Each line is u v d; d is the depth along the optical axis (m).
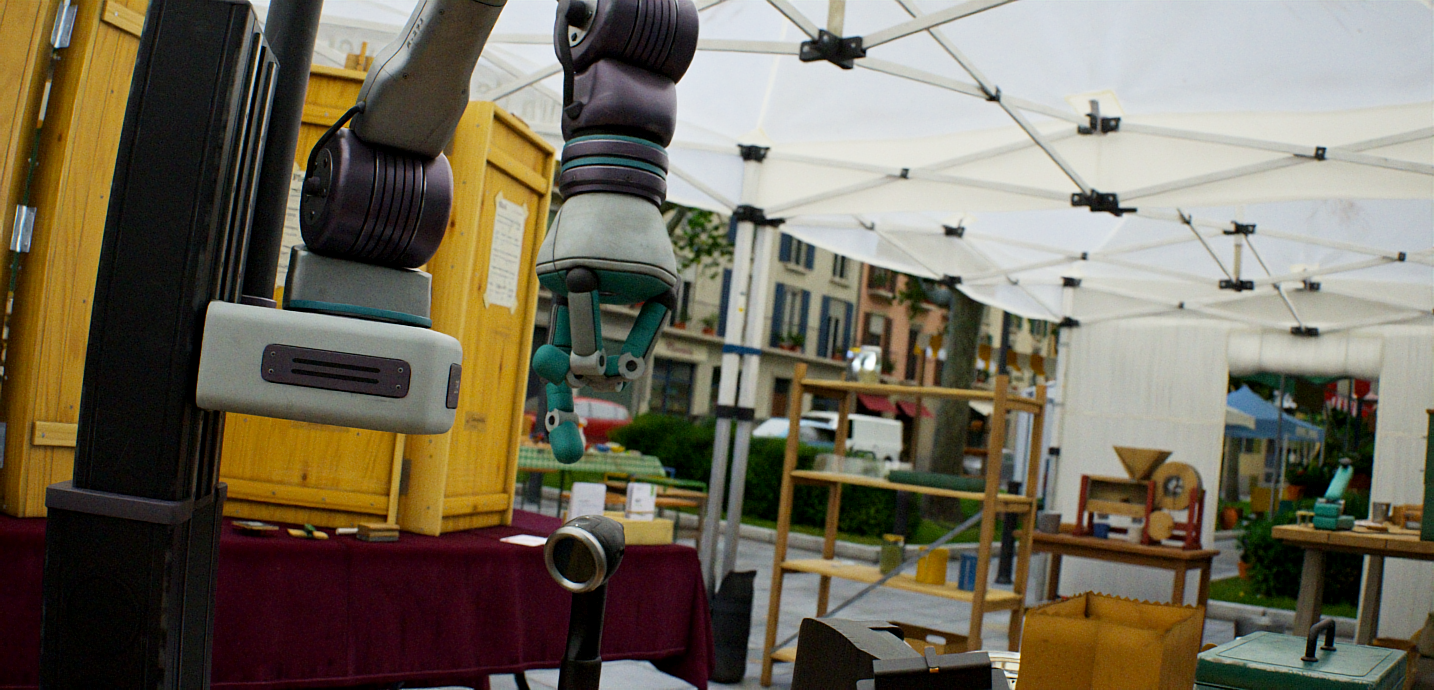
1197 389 6.300
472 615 1.957
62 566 0.736
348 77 1.972
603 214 0.588
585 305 0.578
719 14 3.682
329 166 0.858
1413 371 5.492
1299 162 3.172
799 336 40.961
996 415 3.870
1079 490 6.686
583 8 0.609
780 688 4.355
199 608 0.873
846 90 4.006
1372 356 5.633
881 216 5.345
